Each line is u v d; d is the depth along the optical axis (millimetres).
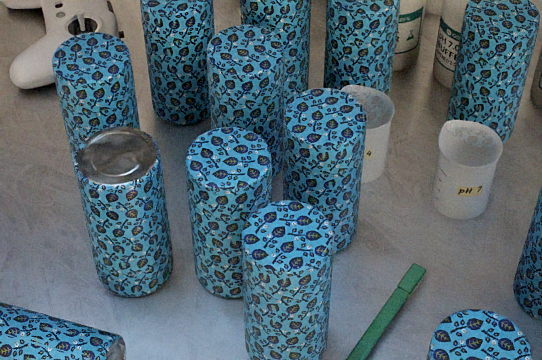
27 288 825
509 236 858
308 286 684
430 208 879
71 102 813
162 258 800
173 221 872
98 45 822
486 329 633
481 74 863
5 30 1048
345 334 793
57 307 812
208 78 832
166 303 814
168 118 947
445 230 863
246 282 706
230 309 810
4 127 951
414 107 965
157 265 799
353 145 755
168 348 785
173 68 896
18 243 857
